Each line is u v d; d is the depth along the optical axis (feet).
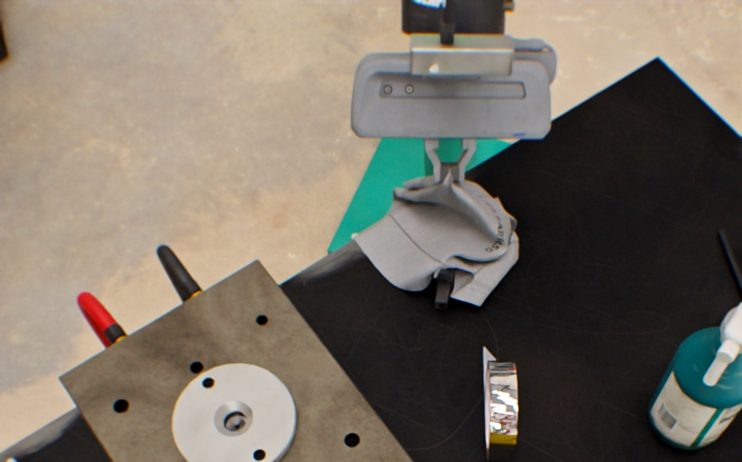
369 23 7.545
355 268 3.379
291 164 7.049
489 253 3.276
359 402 2.458
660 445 3.133
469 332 3.286
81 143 7.117
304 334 2.530
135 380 2.480
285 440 2.386
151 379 2.481
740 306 2.425
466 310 3.317
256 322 2.543
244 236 6.820
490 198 3.426
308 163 7.052
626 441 3.138
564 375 3.226
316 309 3.318
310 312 3.314
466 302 3.329
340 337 3.278
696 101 3.651
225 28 7.525
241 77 7.346
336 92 7.294
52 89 7.302
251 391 2.435
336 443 2.416
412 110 2.952
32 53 7.431
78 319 6.573
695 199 3.487
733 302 3.330
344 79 7.340
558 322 3.300
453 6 2.701
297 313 2.553
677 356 2.803
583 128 3.603
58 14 7.576
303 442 2.417
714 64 7.397
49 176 7.008
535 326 3.294
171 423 2.436
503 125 2.996
